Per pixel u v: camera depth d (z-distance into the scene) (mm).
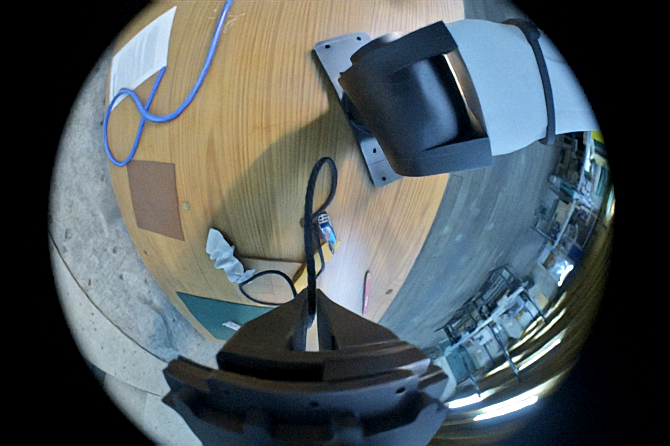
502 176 1181
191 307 325
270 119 163
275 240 247
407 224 266
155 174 155
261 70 129
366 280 314
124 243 184
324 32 111
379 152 190
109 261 129
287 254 263
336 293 334
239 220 221
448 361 4428
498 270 2442
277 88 145
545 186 1450
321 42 113
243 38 98
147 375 113
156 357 181
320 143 186
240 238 237
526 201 1495
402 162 82
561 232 1137
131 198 156
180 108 120
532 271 4722
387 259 302
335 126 178
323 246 237
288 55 124
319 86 150
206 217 210
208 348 475
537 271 4352
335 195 223
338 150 193
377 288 347
